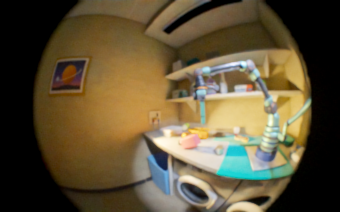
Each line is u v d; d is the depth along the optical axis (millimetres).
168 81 1259
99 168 500
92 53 482
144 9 564
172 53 1329
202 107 332
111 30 561
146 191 694
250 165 207
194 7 407
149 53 1012
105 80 653
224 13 389
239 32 509
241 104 683
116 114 750
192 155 463
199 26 760
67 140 282
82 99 477
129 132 841
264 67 393
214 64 729
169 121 1263
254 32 334
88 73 500
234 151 397
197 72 357
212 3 282
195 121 1155
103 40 534
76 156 323
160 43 1139
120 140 757
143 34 908
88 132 507
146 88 1006
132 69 865
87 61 452
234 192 208
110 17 455
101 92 631
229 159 334
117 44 680
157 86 1120
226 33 660
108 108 689
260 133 479
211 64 740
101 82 623
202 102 332
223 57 566
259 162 178
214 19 556
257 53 319
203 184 378
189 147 526
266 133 214
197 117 1130
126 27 697
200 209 335
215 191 322
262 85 225
